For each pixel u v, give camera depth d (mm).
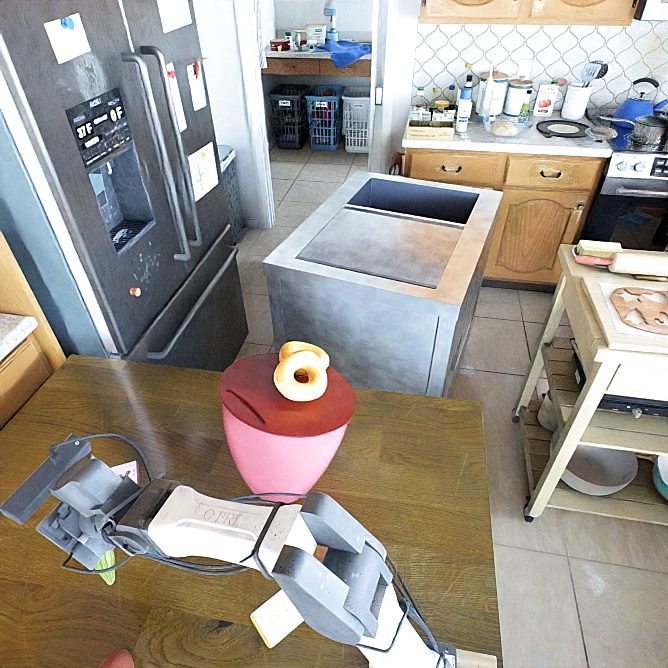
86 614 806
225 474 1015
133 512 552
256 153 3239
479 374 2380
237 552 488
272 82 4881
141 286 1478
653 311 1253
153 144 1456
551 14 2218
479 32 2576
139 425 1122
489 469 1953
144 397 1191
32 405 1174
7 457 1056
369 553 492
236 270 2254
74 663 751
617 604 1552
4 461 1048
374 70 2842
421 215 2193
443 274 1539
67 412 1156
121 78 1273
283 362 845
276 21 4763
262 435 783
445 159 2434
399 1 2560
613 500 1665
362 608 460
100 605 817
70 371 1267
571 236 2568
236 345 2366
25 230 1199
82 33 1116
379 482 996
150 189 1467
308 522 482
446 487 985
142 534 531
